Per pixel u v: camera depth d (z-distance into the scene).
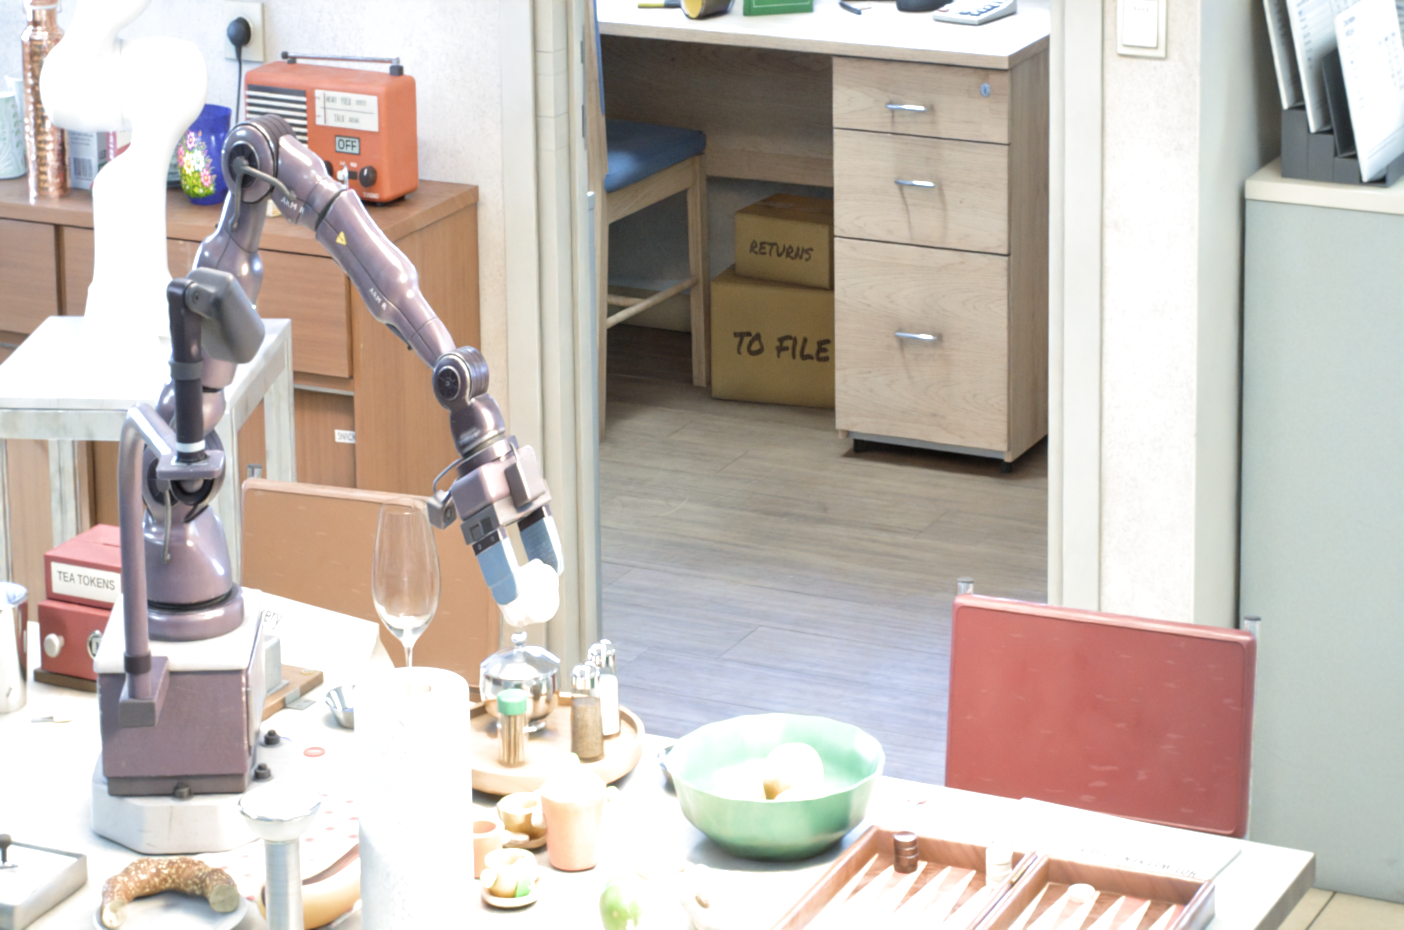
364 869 3.891
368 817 3.870
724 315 8.823
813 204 8.871
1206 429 6.022
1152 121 5.915
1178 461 5.998
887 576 7.692
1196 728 4.533
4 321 6.518
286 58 6.491
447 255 6.425
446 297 6.433
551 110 6.425
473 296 6.515
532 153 6.437
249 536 5.150
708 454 8.475
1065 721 4.601
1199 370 5.970
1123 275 5.985
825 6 8.565
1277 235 6.043
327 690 4.652
